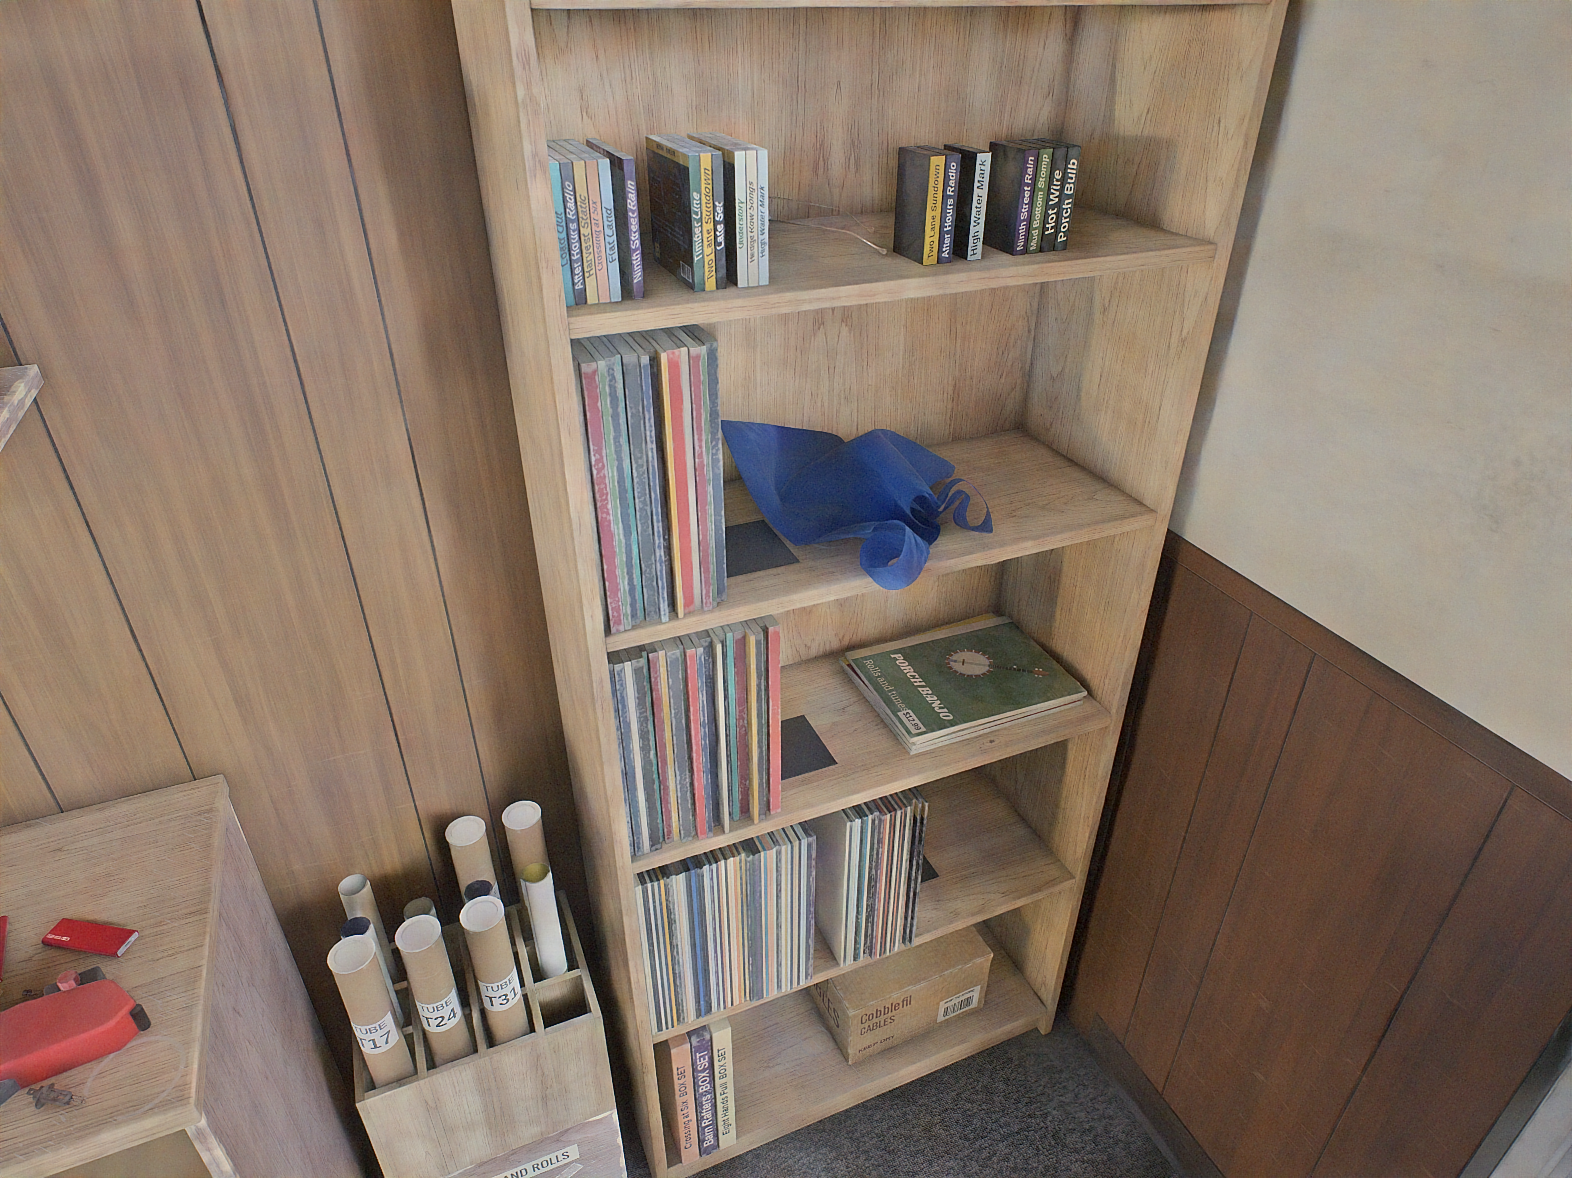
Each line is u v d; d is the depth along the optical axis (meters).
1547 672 0.963
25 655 1.150
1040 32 1.263
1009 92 1.286
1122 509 1.328
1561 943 1.006
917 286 1.009
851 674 1.561
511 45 0.760
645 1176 1.692
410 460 1.218
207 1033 1.016
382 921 1.553
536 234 0.834
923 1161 1.715
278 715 1.313
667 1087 1.595
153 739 1.260
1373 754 1.168
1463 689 1.047
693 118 1.145
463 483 1.259
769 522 1.294
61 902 1.133
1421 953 1.164
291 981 1.462
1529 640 0.973
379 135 1.038
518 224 0.900
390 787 1.438
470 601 1.344
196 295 1.043
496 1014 1.387
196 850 1.201
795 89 1.175
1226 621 1.342
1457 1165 1.178
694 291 0.956
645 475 1.004
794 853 1.355
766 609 1.135
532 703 1.466
